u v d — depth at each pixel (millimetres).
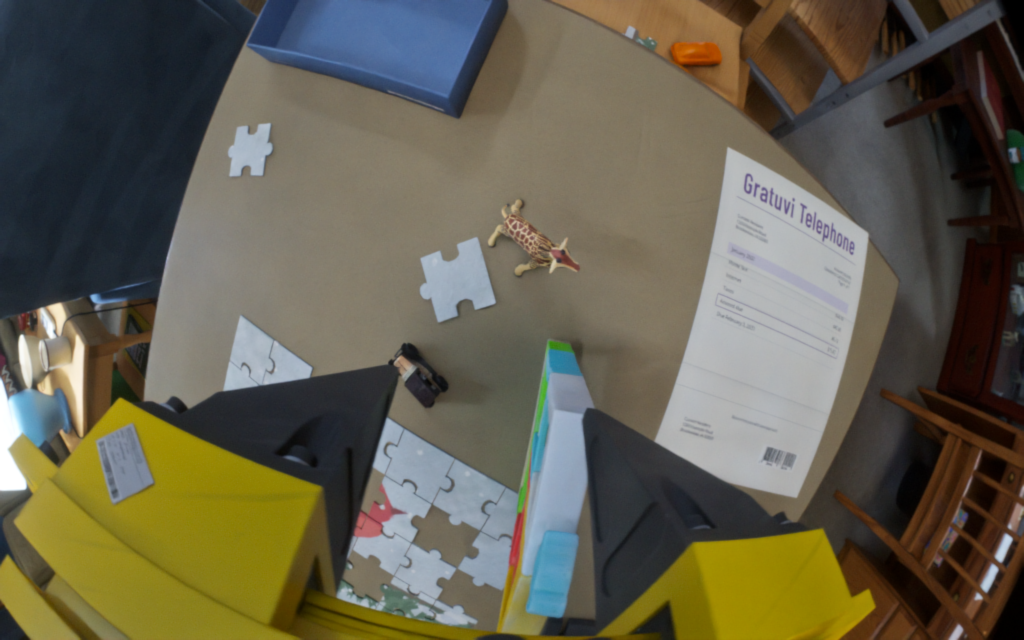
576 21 300
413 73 336
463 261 341
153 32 510
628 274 313
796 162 261
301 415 71
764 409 288
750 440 293
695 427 307
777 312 279
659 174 299
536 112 318
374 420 85
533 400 340
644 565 60
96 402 829
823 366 267
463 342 350
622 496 77
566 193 319
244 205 392
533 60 314
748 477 295
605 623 65
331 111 360
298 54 314
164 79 612
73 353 738
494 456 352
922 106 423
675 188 296
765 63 600
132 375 1224
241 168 387
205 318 419
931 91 480
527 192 326
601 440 97
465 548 367
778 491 286
